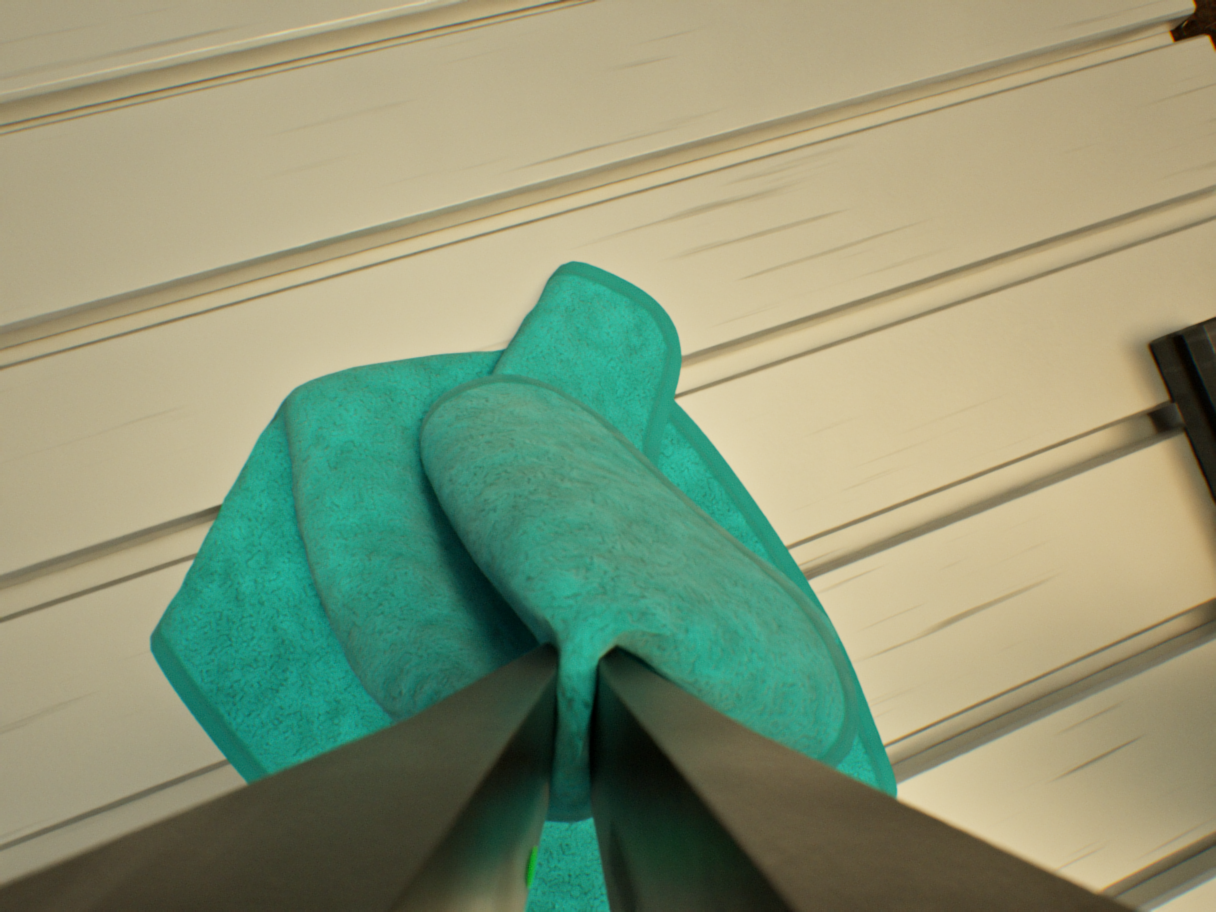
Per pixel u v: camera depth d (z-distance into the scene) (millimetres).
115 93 245
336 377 218
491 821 71
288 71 246
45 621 215
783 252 263
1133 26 298
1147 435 288
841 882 52
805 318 261
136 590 220
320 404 210
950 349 267
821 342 274
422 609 173
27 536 217
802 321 262
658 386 244
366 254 254
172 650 215
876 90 276
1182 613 268
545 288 240
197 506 225
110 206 232
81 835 220
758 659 128
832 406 258
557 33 261
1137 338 279
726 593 135
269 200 239
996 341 270
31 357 235
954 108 280
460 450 177
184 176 237
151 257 232
